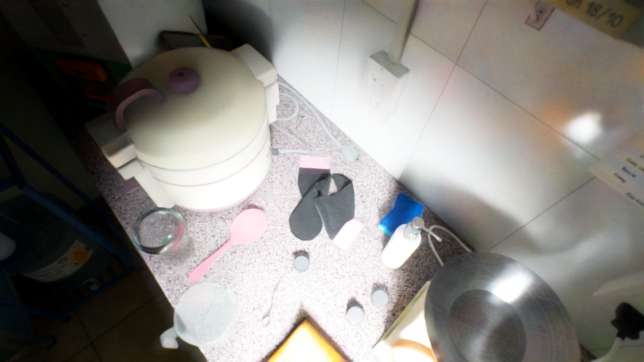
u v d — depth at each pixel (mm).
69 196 1446
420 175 761
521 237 630
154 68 611
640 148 403
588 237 523
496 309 507
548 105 457
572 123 446
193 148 550
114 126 563
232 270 704
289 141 881
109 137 551
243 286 688
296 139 878
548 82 440
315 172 834
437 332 463
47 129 1191
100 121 567
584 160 461
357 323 647
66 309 1364
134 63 753
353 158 844
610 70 383
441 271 497
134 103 568
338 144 870
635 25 176
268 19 882
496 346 481
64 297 1387
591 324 619
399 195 784
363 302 684
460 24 488
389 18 580
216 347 629
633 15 173
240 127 579
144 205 768
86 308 1426
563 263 588
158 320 1416
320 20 724
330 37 730
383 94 647
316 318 664
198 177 605
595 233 510
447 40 518
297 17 781
